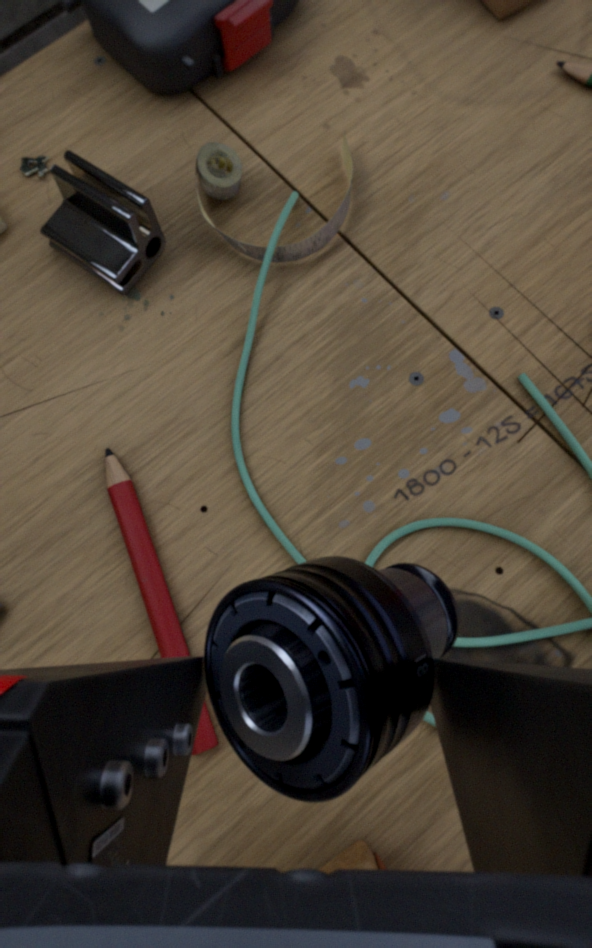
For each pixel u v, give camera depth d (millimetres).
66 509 310
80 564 302
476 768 104
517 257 335
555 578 288
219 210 354
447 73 372
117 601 296
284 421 316
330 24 387
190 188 359
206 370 327
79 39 395
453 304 329
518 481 301
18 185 366
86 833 72
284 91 375
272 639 126
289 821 266
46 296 344
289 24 389
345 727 119
